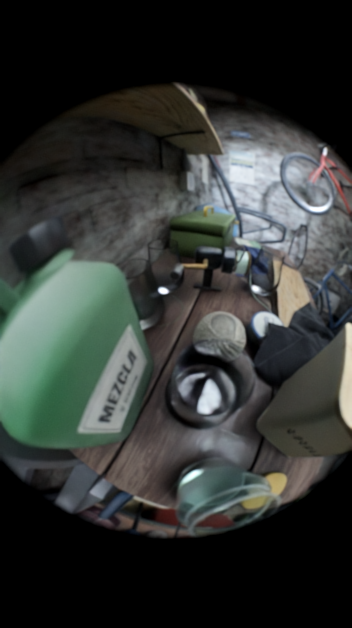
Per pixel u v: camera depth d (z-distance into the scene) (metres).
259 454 0.089
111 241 0.253
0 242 0.061
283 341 0.168
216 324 0.170
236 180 0.749
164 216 0.403
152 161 0.242
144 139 0.164
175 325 0.249
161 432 0.131
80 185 0.132
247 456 0.092
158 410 0.152
